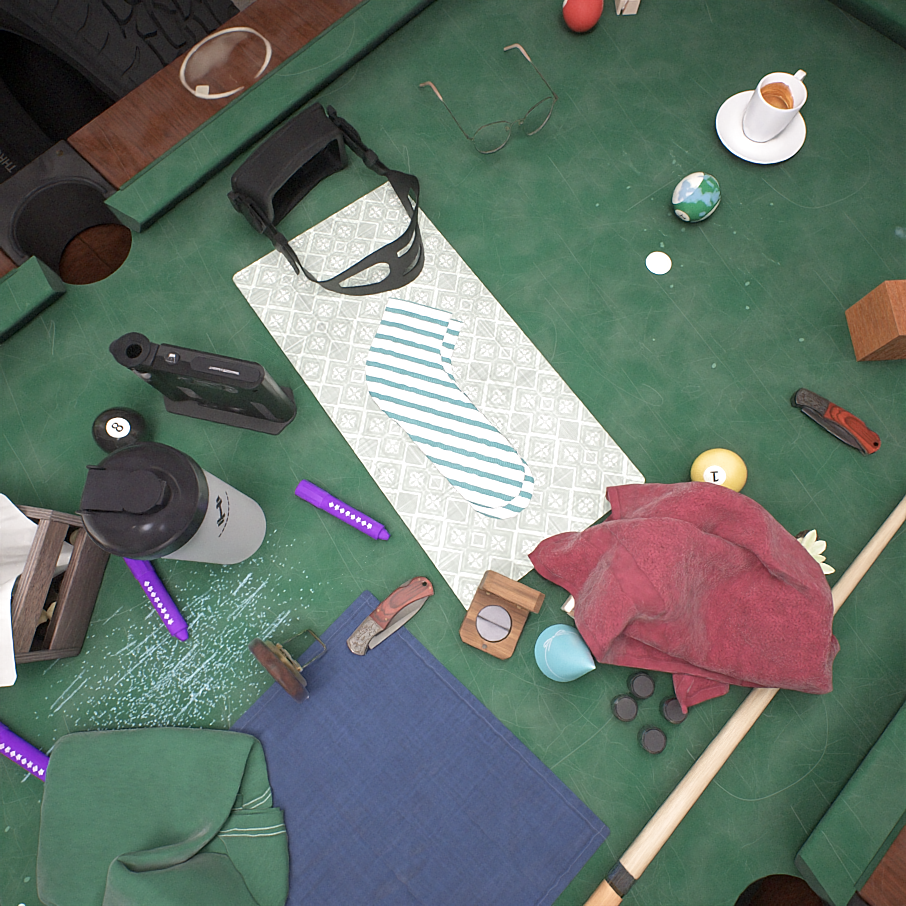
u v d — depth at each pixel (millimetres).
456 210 733
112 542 425
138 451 439
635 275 708
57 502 637
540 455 647
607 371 675
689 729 576
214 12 883
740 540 520
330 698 583
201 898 487
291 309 694
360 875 543
